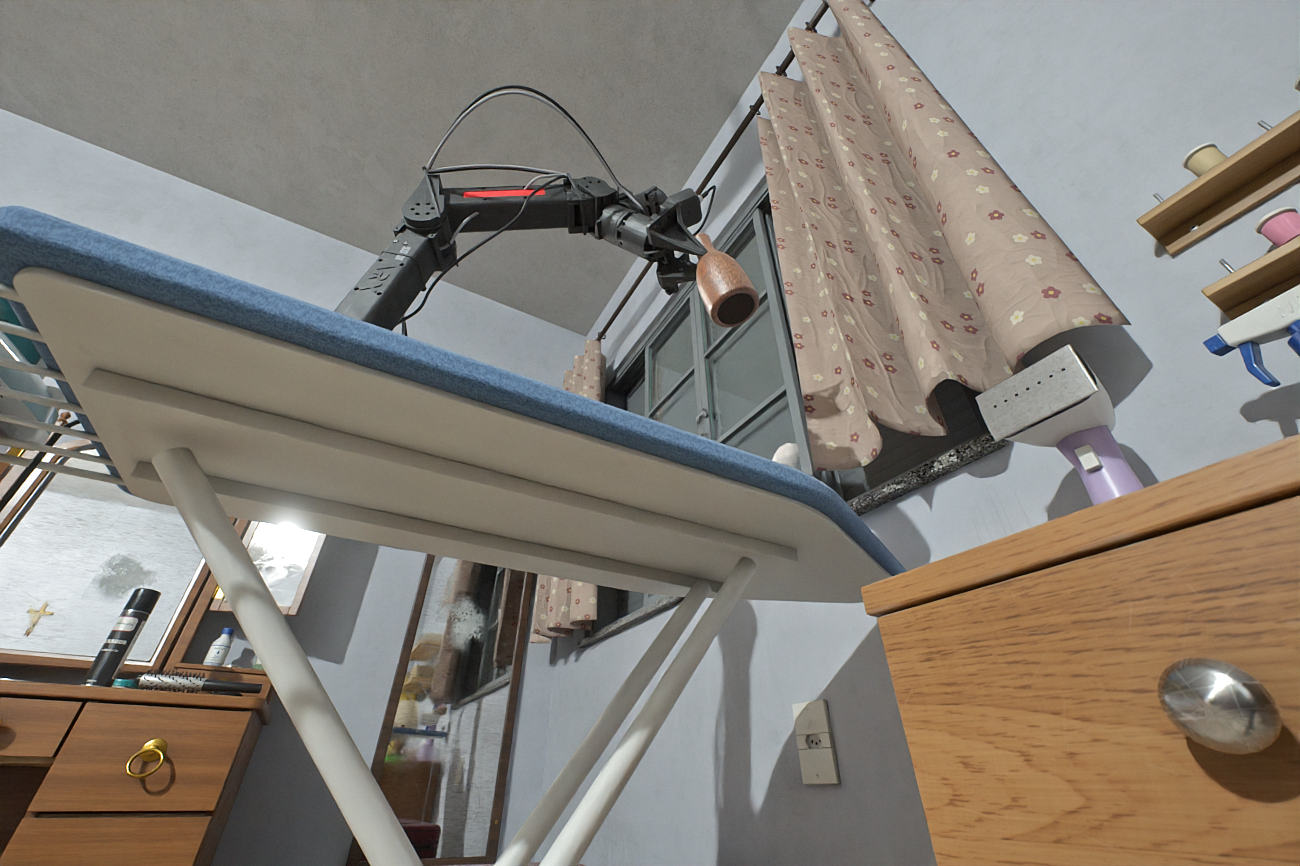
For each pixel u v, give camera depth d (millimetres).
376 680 1708
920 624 349
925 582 350
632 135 2098
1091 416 533
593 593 1693
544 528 566
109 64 1908
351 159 2189
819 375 988
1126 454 611
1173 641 240
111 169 2134
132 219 2073
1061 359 541
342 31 1818
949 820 300
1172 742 232
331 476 476
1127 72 735
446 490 496
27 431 459
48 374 364
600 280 2698
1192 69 665
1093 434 547
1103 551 278
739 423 1407
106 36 1837
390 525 531
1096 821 246
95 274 297
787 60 1477
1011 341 653
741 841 953
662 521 529
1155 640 246
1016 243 681
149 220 2105
